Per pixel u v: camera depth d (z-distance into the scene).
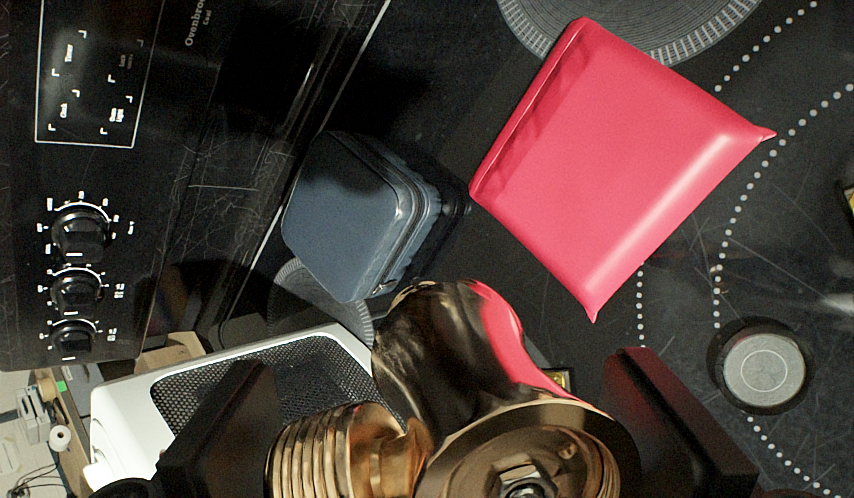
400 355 0.110
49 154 0.311
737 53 0.163
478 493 0.075
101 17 0.243
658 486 0.061
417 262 0.353
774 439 0.199
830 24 0.130
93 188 0.352
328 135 0.320
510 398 0.066
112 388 0.314
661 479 0.060
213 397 0.087
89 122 0.302
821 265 0.165
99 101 0.291
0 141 0.289
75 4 0.231
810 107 0.149
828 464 0.180
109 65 0.271
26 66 0.251
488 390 0.072
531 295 0.290
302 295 0.472
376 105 0.335
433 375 0.091
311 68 0.360
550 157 0.240
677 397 0.062
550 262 0.261
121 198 0.371
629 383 0.071
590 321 0.264
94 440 0.336
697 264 0.210
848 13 0.123
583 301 0.258
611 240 0.229
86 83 0.276
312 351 0.400
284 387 0.359
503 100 0.262
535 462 0.072
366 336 0.419
